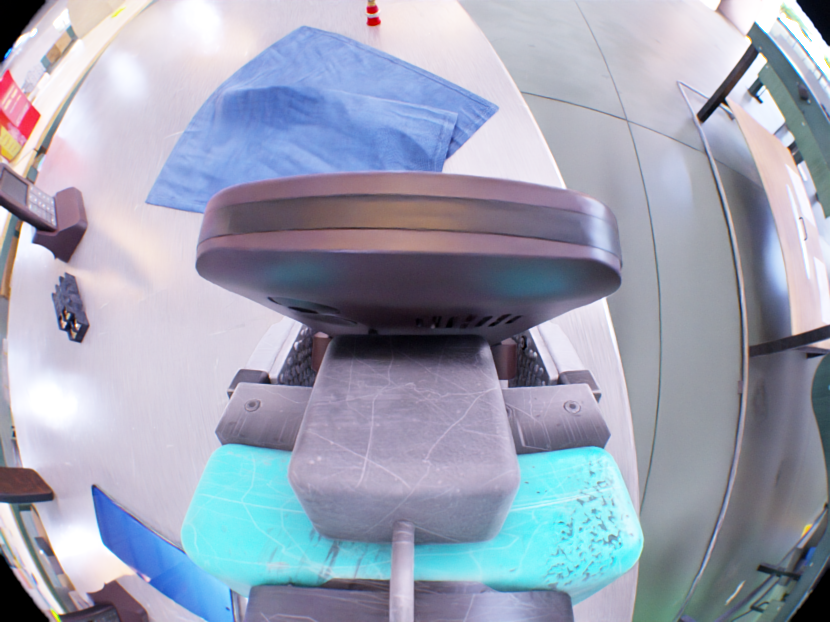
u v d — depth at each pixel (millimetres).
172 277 201
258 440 70
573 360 105
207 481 57
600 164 1125
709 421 920
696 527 825
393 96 227
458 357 62
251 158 218
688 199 1106
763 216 1113
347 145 216
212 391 186
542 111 1175
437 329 69
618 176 1116
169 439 178
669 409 938
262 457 65
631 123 1182
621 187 1105
